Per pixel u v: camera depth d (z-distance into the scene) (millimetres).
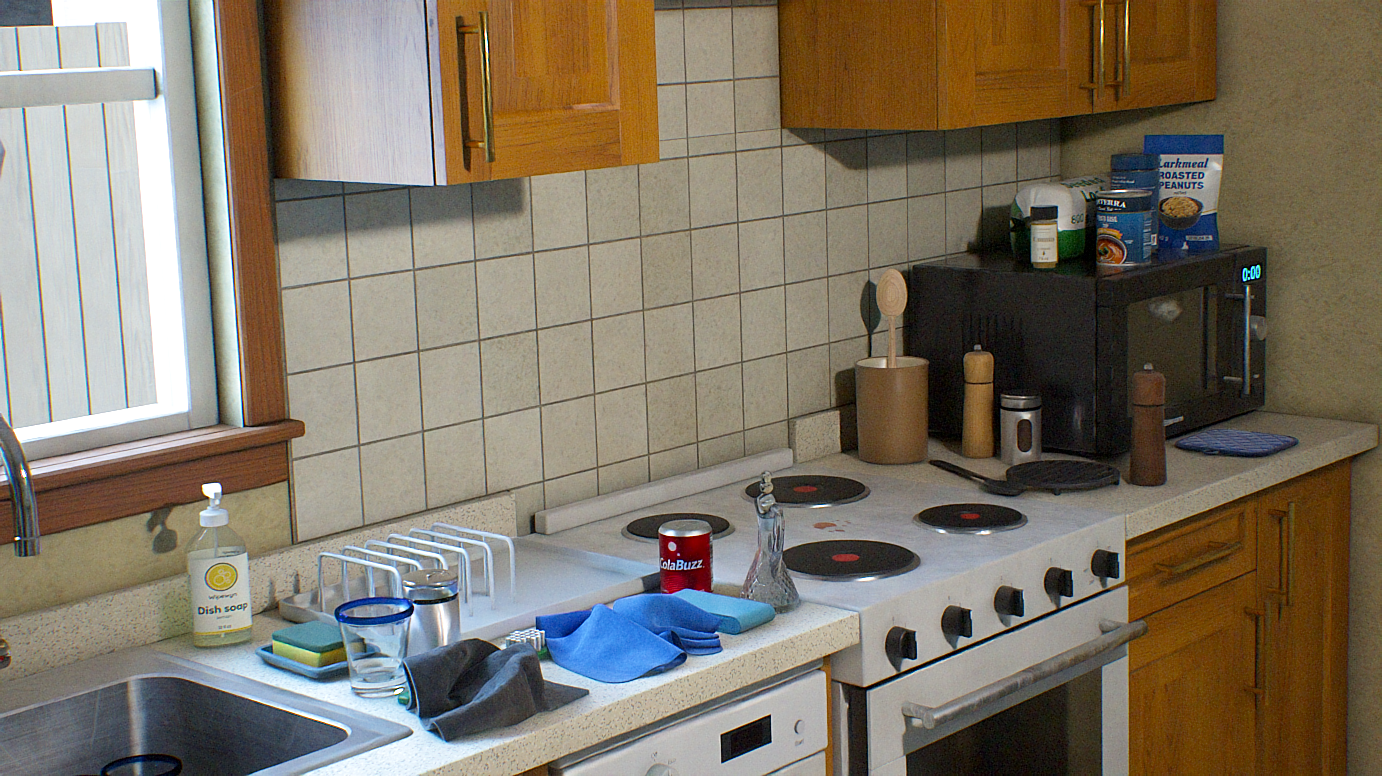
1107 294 3364
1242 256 3649
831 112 3324
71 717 2412
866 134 3556
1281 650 3574
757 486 3273
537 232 3026
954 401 3592
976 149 3787
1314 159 3658
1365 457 3677
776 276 3418
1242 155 3745
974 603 2811
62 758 2405
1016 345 3492
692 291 3277
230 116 2620
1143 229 3500
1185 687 3339
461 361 2943
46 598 2513
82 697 2421
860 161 3549
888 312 3508
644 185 3177
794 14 3345
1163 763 3309
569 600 2649
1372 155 3590
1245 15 3703
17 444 2186
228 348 2688
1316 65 3632
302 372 2748
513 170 2555
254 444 2666
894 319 3508
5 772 2356
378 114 2539
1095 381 3405
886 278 3500
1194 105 3792
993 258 3656
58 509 2499
